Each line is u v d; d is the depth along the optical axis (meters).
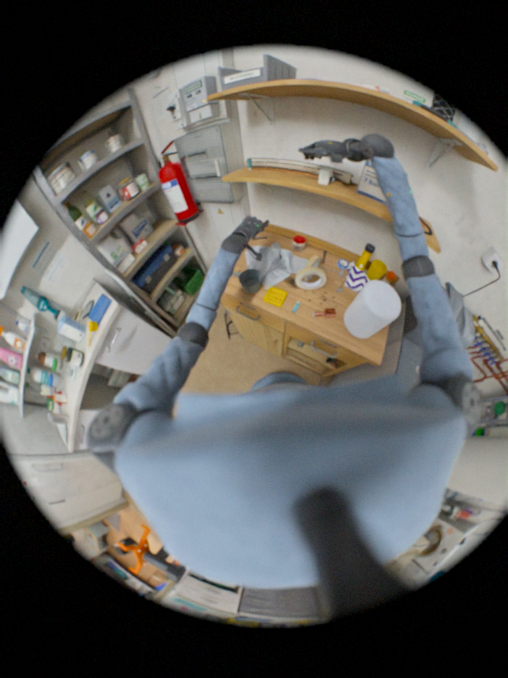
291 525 0.060
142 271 0.922
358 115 0.126
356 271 0.635
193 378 1.354
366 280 0.627
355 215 0.493
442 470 0.062
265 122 0.242
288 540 0.054
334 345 0.593
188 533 0.052
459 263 0.341
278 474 0.079
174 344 0.327
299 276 0.566
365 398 0.163
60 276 0.394
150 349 1.013
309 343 0.738
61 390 0.434
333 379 1.286
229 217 0.715
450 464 0.064
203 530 0.055
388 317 0.393
